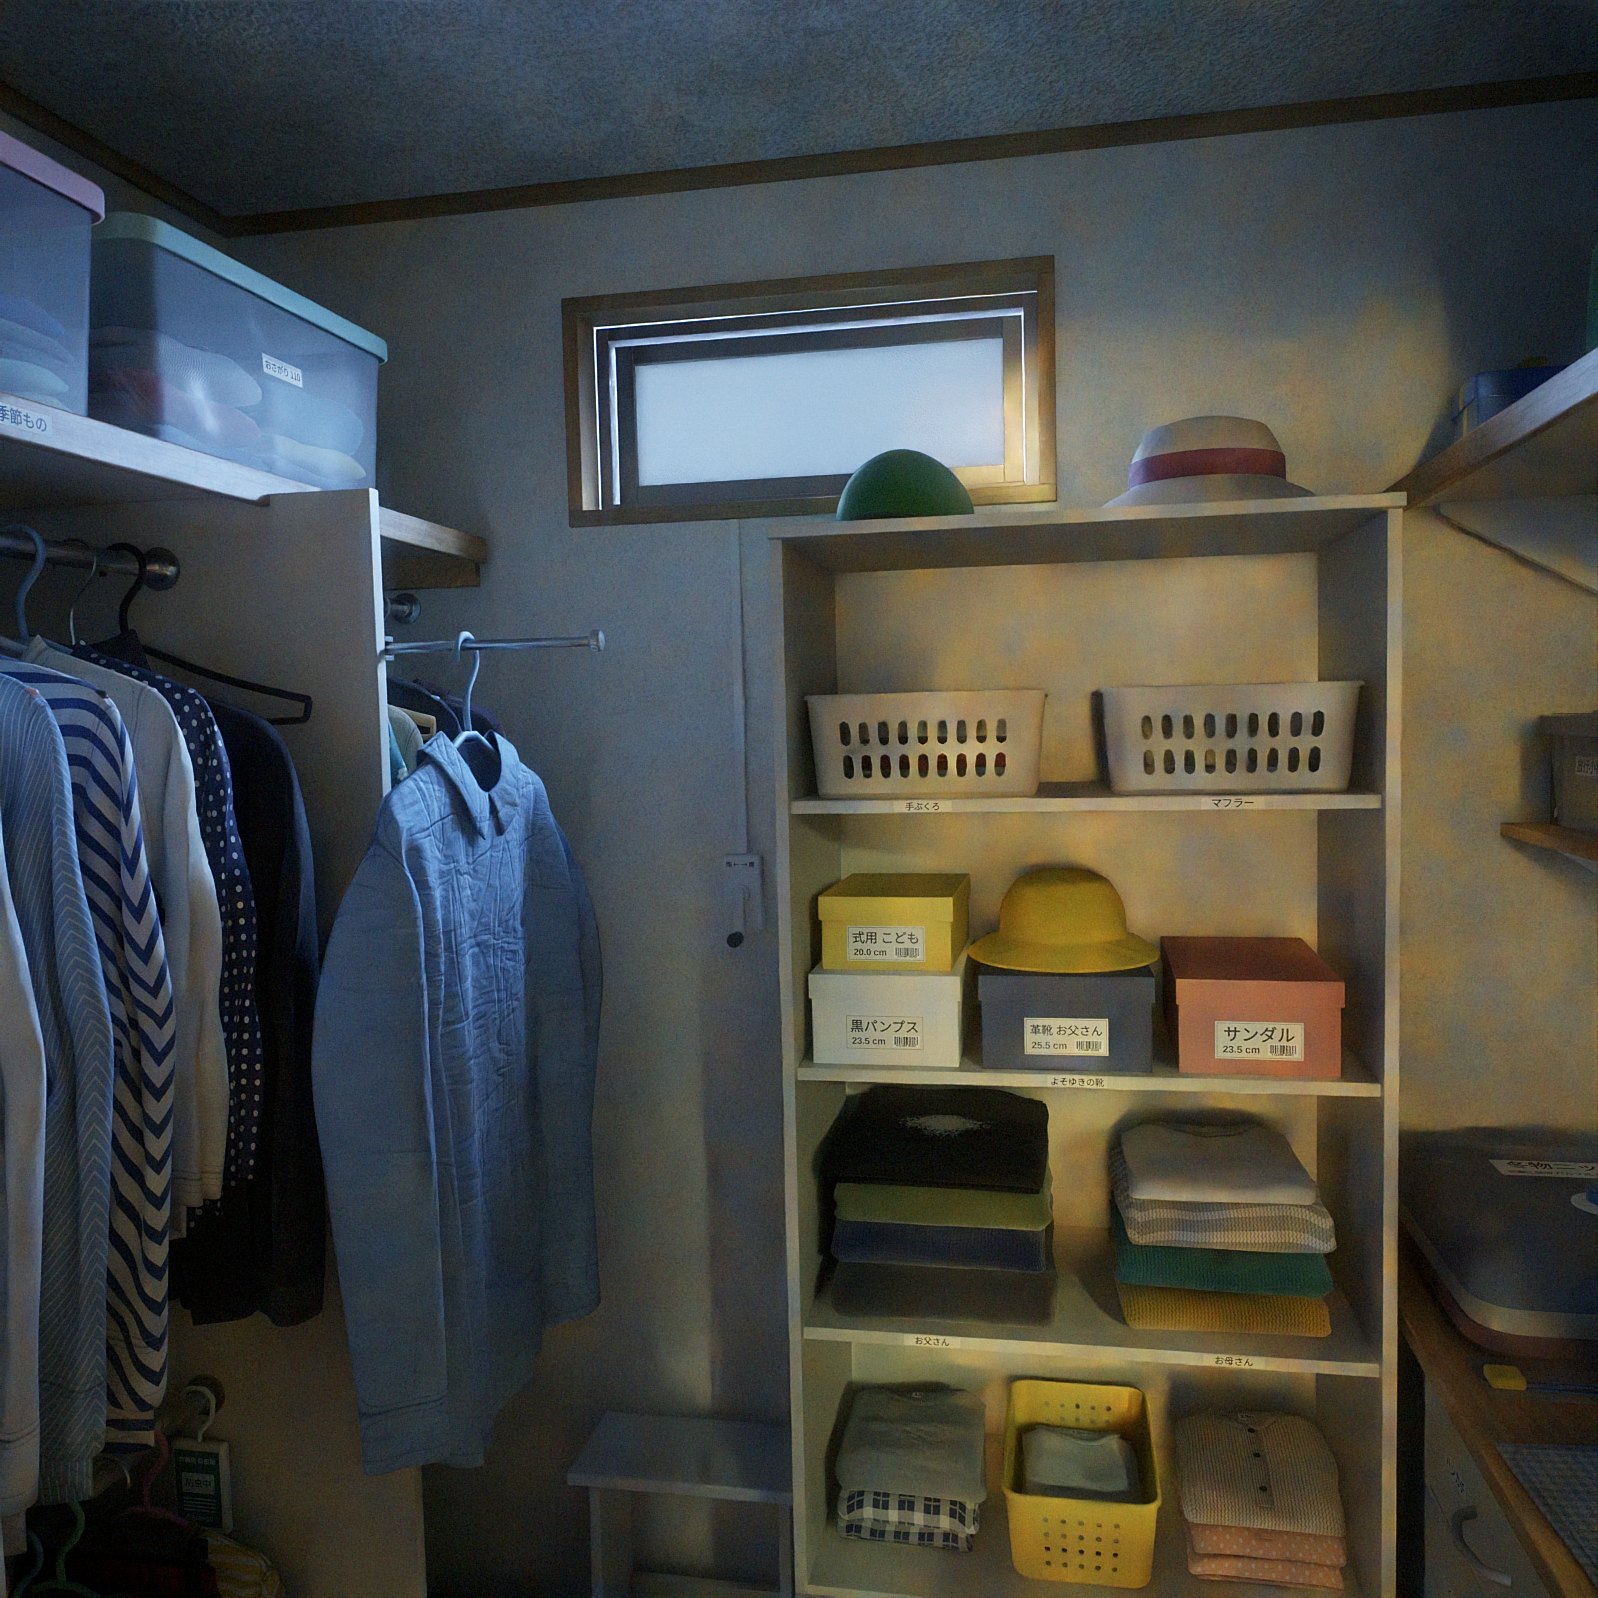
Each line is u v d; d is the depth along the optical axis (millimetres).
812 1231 1746
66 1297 1082
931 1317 1657
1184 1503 1667
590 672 2084
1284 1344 1596
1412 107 1794
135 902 1121
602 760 2090
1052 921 1661
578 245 2039
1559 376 1193
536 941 1691
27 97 1720
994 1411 2026
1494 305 1803
